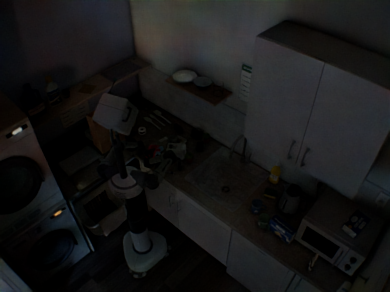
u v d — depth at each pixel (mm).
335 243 1896
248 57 2186
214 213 2368
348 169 1676
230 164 2771
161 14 2554
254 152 2655
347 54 1522
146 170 2822
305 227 2023
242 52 2199
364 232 1900
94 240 3198
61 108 2507
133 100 3376
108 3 2595
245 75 2287
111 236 3235
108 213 3409
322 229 1934
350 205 2056
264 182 2568
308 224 1987
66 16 2369
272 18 1889
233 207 2394
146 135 2992
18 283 2100
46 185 2281
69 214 2613
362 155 1567
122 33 2867
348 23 1578
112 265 2999
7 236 2199
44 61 2417
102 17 2622
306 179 2394
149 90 3271
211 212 2392
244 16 2023
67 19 2389
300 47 1563
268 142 2011
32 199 2177
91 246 3040
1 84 2228
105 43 2781
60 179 2607
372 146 1499
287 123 1821
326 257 2025
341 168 1707
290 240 2124
